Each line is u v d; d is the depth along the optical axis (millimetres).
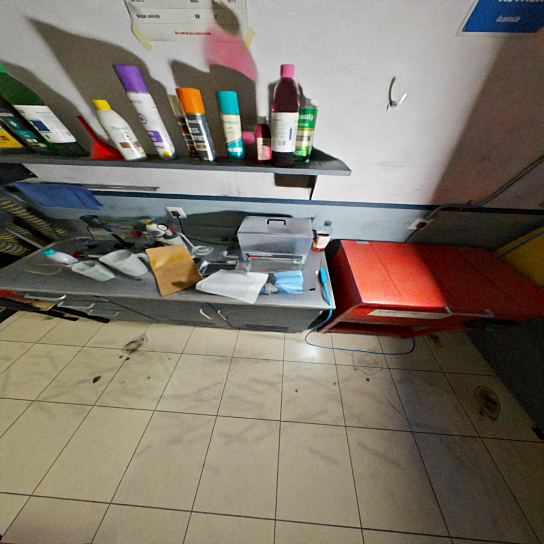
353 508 804
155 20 415
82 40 451
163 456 913
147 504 800
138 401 1082
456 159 639
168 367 1229
